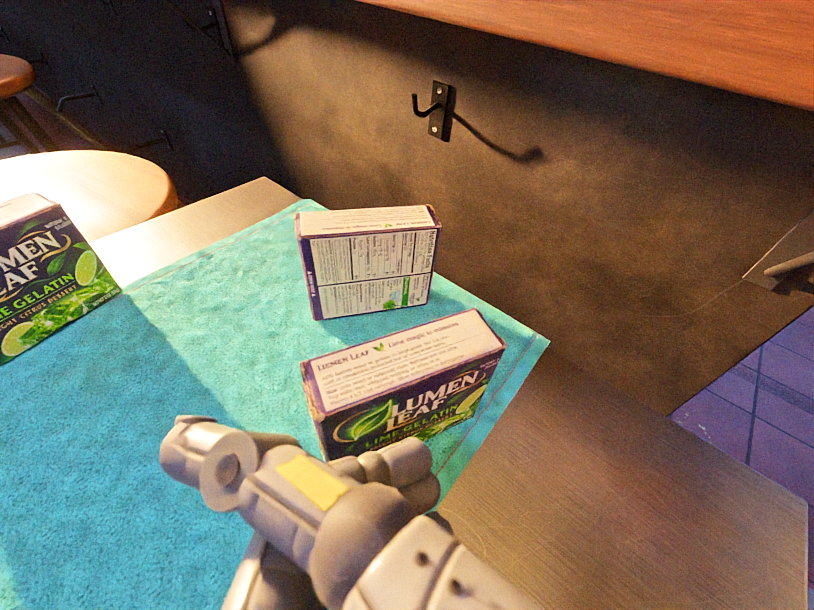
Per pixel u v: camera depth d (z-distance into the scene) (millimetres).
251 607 67
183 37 927
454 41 499
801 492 935
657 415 227
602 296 564
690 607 162
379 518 65
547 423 218
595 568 169
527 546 173
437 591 55
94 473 176
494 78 491
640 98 403
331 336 245
